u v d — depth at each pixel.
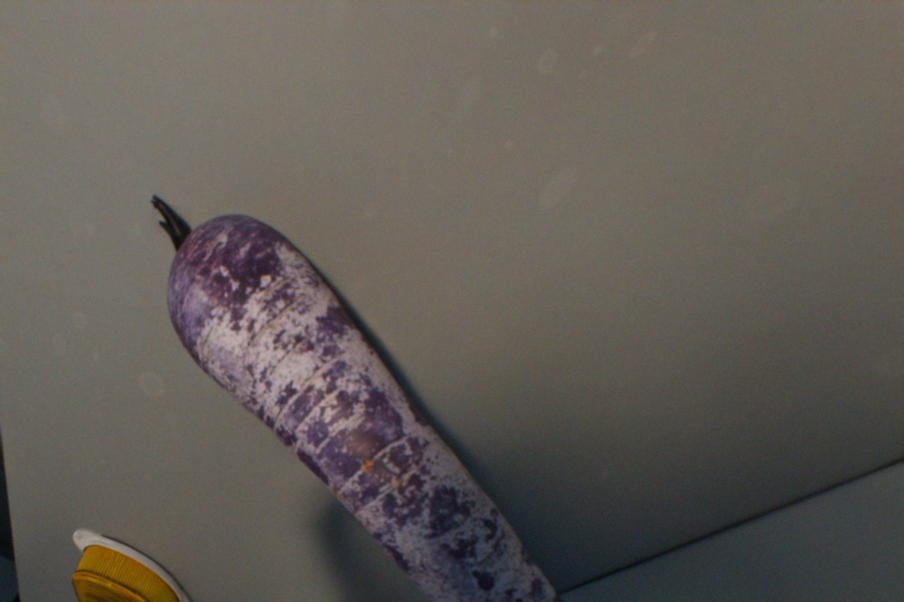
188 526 0.282
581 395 0.148
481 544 0.106
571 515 0.187
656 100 0.096
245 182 0.131
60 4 0.113
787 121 0.093
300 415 0.117
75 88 0.126
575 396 0.149
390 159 0.117
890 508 0.129
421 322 0.146
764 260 0.110
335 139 0.117
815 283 0.111
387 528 0.116
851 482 0.141
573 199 0.112
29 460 0.279
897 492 0.129
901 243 0.101
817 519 0.143
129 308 0.175
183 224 0.145
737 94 0.092
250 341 0.117
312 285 0.115
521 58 0.097
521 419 0.161
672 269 0.117
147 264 0.159
